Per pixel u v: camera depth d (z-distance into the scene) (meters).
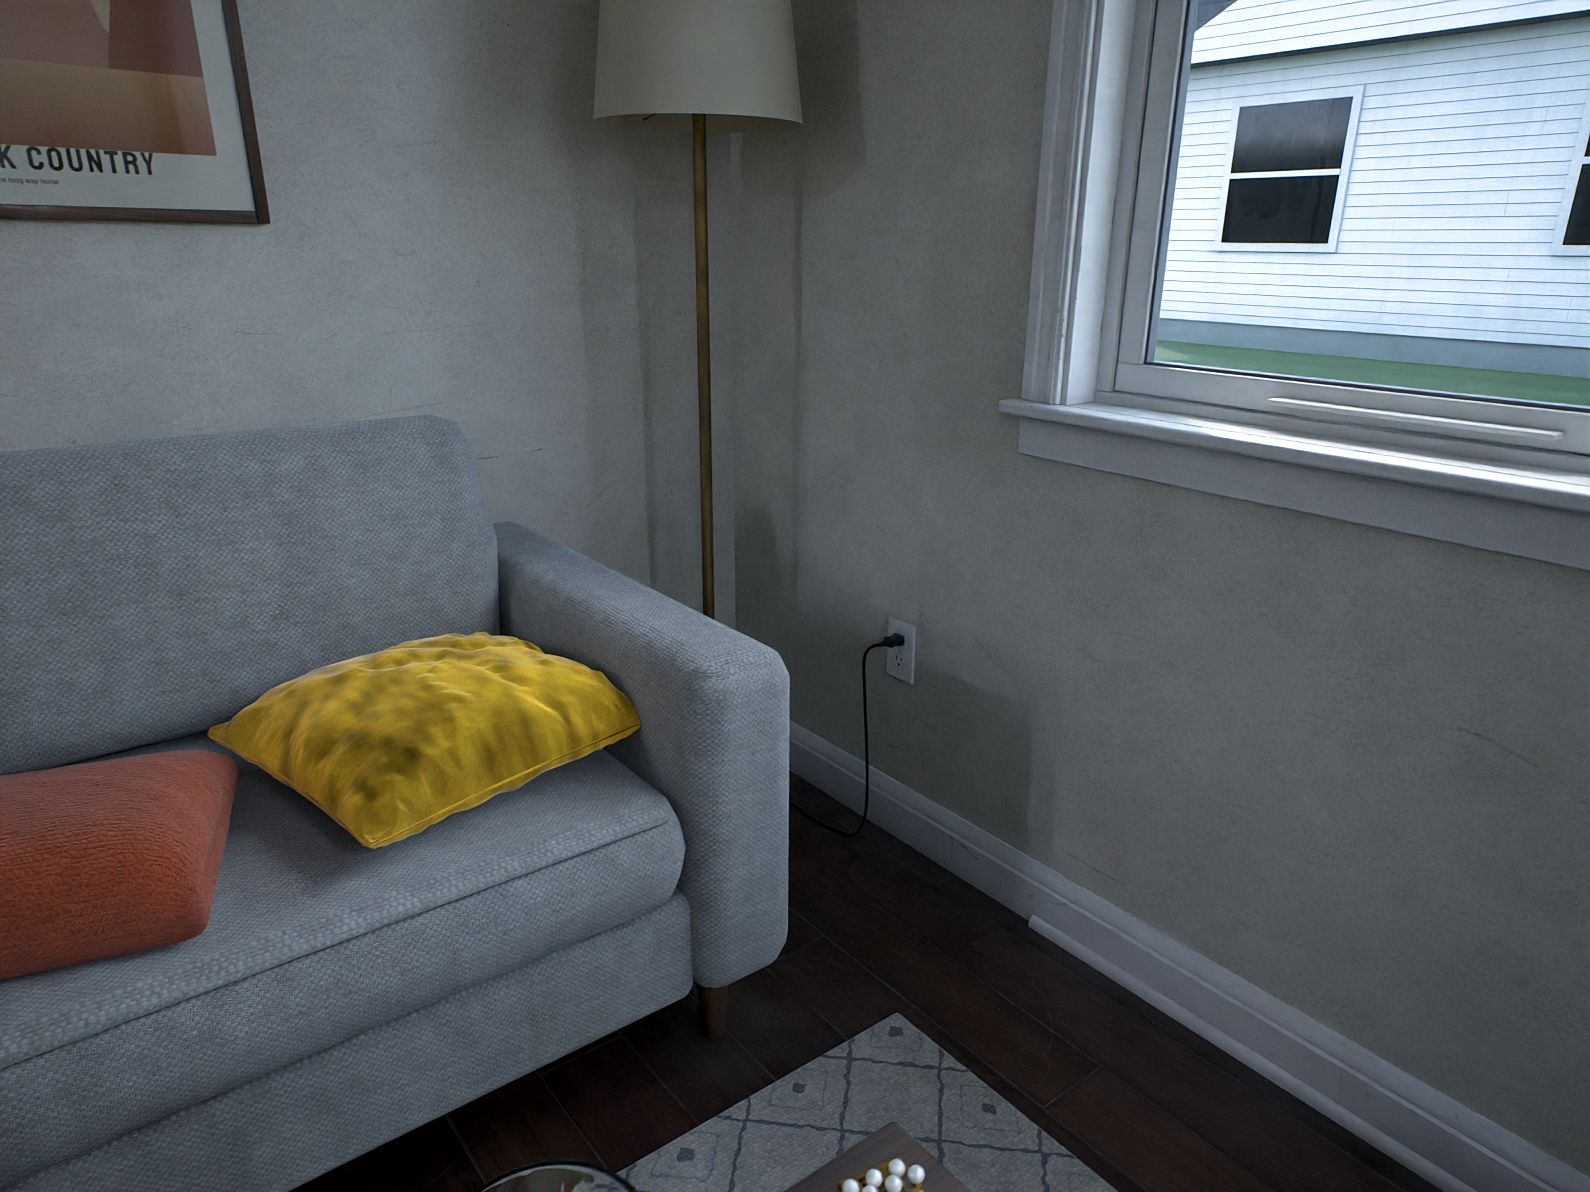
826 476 2.056
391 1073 1.188
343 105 1.669
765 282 2.089
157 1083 1.008
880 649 2.029
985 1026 1.591
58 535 1.325
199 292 1.617
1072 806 1.723
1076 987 1.676
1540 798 1.186
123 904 1.018
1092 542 1.591
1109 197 1.517
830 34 1.819
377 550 1.543
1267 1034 1.504
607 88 1.648
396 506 1.560
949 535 1.824
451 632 1.633
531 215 1.891
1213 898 1.546
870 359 1.895
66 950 1.010
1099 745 1.655
